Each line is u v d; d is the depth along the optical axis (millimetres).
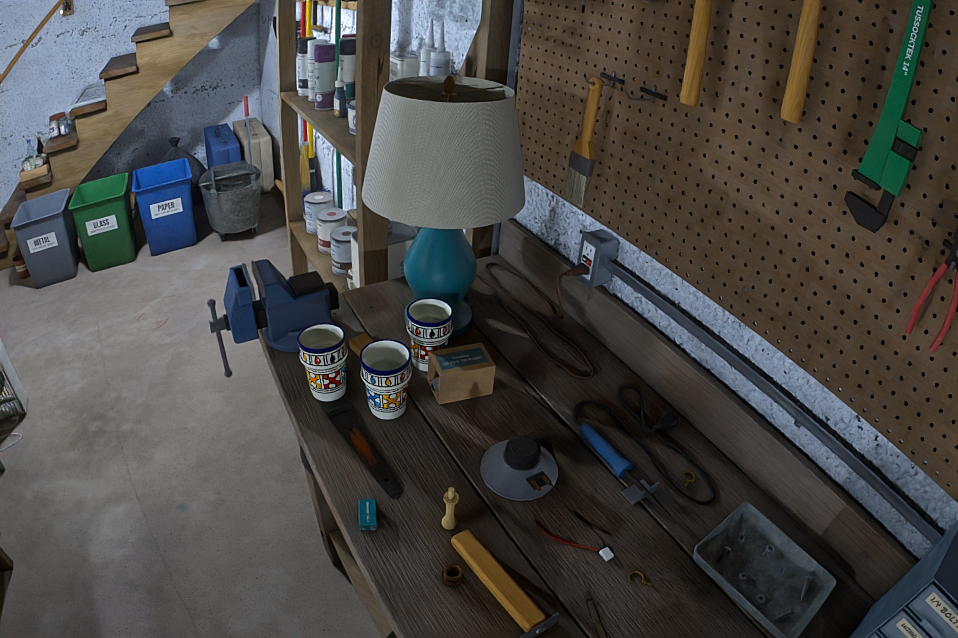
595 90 899
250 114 4136
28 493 1566
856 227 591
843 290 631
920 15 386
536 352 1105
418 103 816
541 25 1040
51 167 2740
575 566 715
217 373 2270
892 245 548
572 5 940
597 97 905
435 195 868
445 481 831
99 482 1695
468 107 816
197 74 3714
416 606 651
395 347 922
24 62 2818
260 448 1960
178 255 3070
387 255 1329
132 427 1947
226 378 2251
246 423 2055
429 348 999
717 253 822
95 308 2571
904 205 543
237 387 2214
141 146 3754
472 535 730
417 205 878
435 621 635
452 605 657
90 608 1279
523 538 752
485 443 901
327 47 1449
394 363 937
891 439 590
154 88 2899
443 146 836
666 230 909
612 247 1060
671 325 997
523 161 1223
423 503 793
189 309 2634
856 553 657
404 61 1422
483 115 831
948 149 442
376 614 1285
